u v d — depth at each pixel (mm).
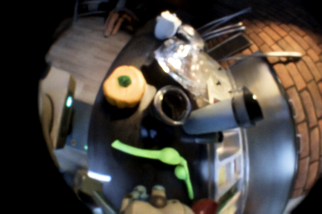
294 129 262
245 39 715
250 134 492
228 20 997
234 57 660
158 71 329
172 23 313
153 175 175
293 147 227
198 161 290
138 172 155
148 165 182
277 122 373
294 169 146
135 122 212
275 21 412
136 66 270
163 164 210
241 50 755
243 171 408
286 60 382
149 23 396
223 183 316
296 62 307
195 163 278
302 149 171
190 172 249
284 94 373
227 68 861
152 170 182
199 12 1200
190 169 255
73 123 263
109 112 170
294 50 311
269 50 506
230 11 999
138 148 188
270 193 170
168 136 262
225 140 590
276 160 282
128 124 196
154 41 372
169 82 347
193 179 241
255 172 347
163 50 266
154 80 303
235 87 686
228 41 881
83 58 537
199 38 536
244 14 755
